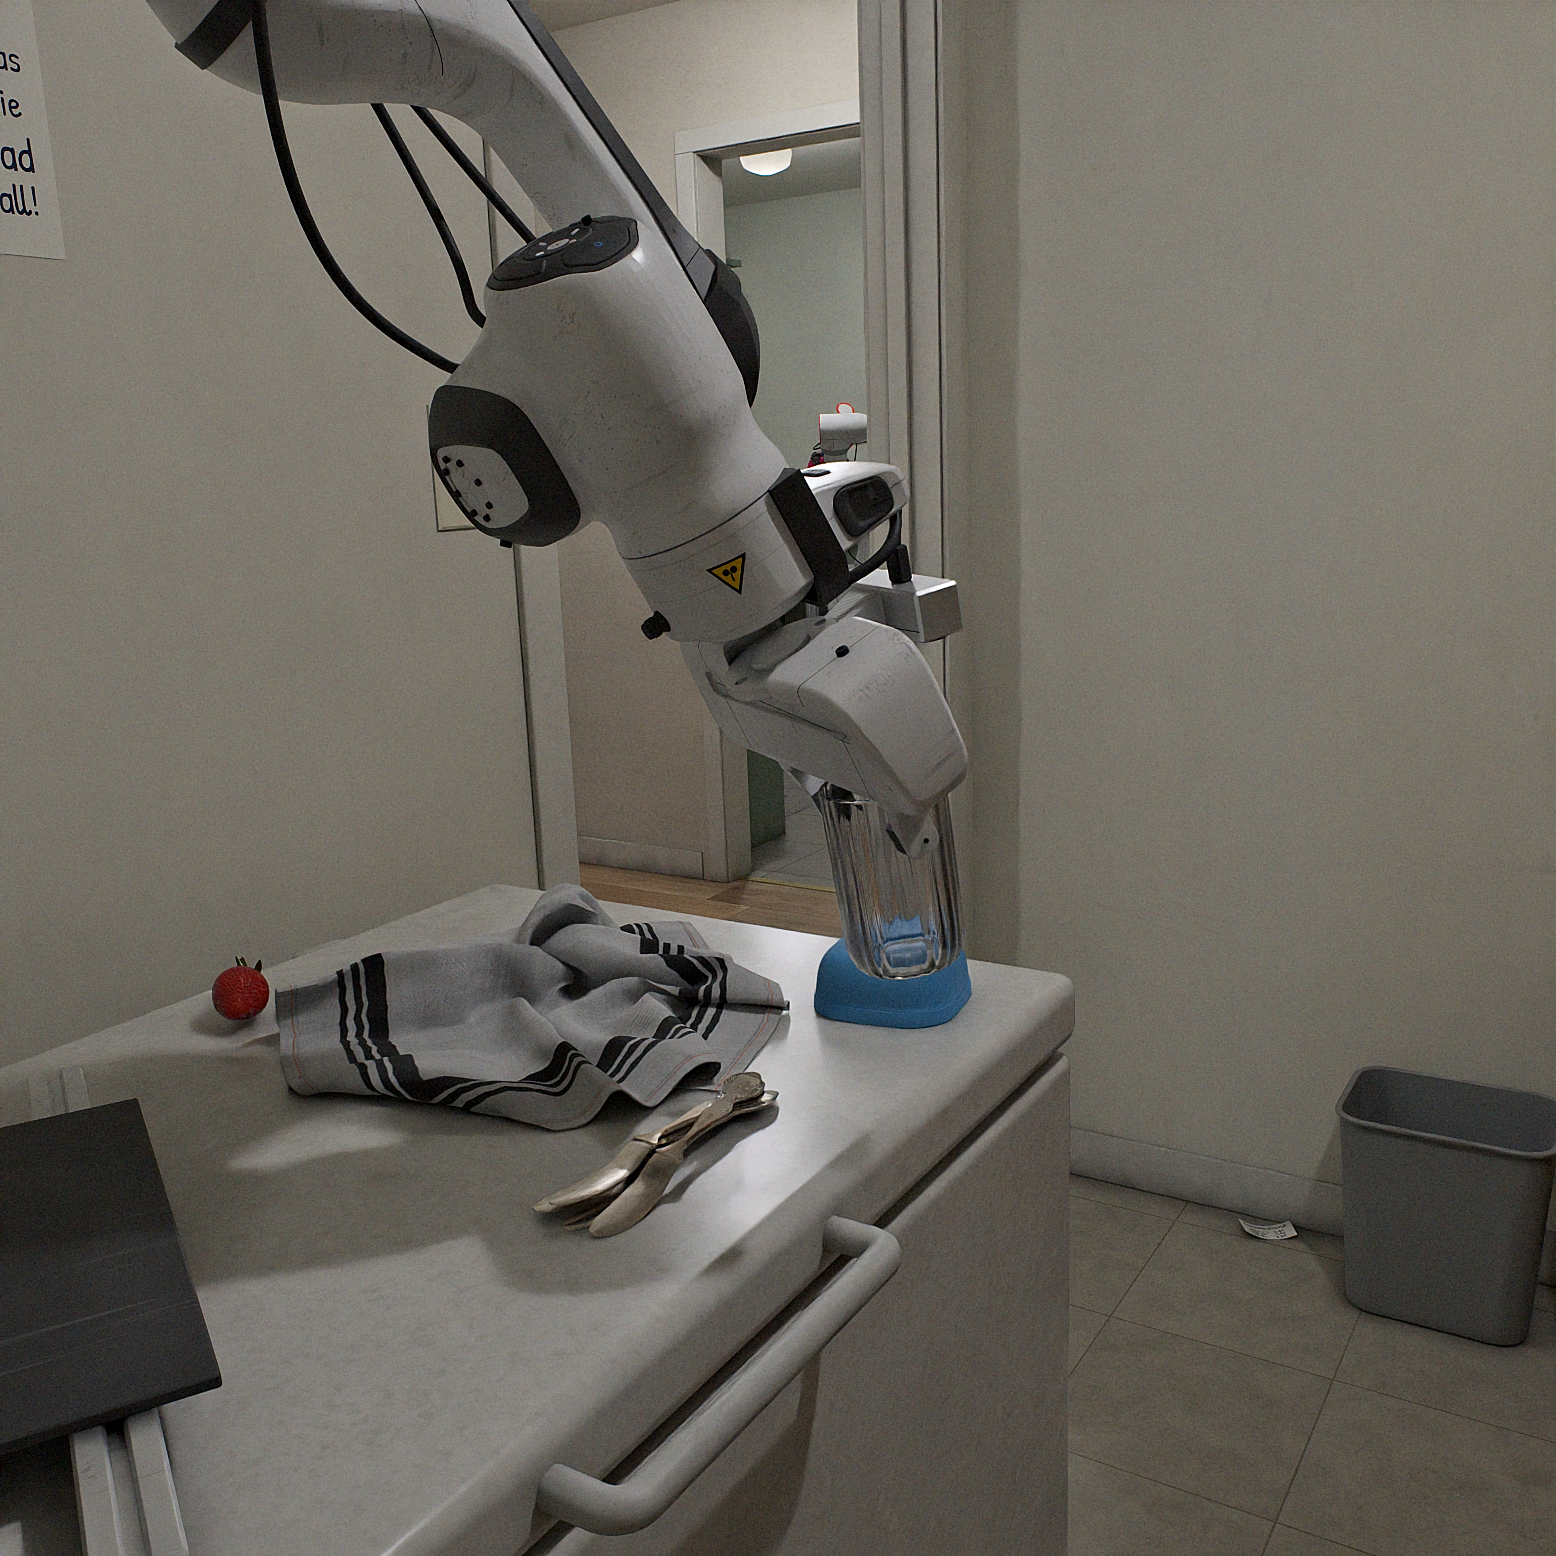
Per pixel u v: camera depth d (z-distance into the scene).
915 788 0.640
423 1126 0.838
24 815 1.062
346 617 1.299
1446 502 1.999
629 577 4.299
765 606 0.653
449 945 1.082
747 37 3.748
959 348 2.267
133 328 1.103
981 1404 0.964
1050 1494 1.096
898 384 2.265
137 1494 0.498
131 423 1.108
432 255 1.350
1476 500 1.979
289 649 1.250
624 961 0.999
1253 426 2.114
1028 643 2.367
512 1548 0.558
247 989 0.988
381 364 1.309
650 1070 0.873
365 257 1.284
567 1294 0.662
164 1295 0.606
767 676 0.691
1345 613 2.098
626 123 3.992
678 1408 0.675
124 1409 0.536
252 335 1.192
